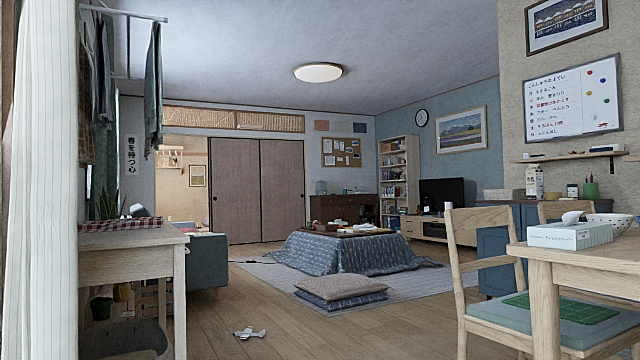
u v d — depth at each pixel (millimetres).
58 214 741
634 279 809
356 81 5233
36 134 734
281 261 4550
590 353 1024
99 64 1265
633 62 2173
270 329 2384
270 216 6567
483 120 5297
